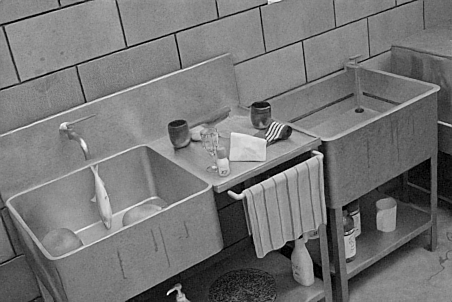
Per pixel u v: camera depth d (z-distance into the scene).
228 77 2.462
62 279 1.733
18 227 1.997
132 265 1.848
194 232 1.946
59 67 2.081
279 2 2.524
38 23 1.997
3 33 1.943
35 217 2.152
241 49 2.484
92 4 2.082
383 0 2.862
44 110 2.093
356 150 2.298
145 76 2.275
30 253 1.985
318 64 2.743
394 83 2.674
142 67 2.257
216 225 1.992
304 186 2.077
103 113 2.199
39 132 2.084
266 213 2.015
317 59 2.731
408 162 2.501
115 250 1.798
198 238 1.962
